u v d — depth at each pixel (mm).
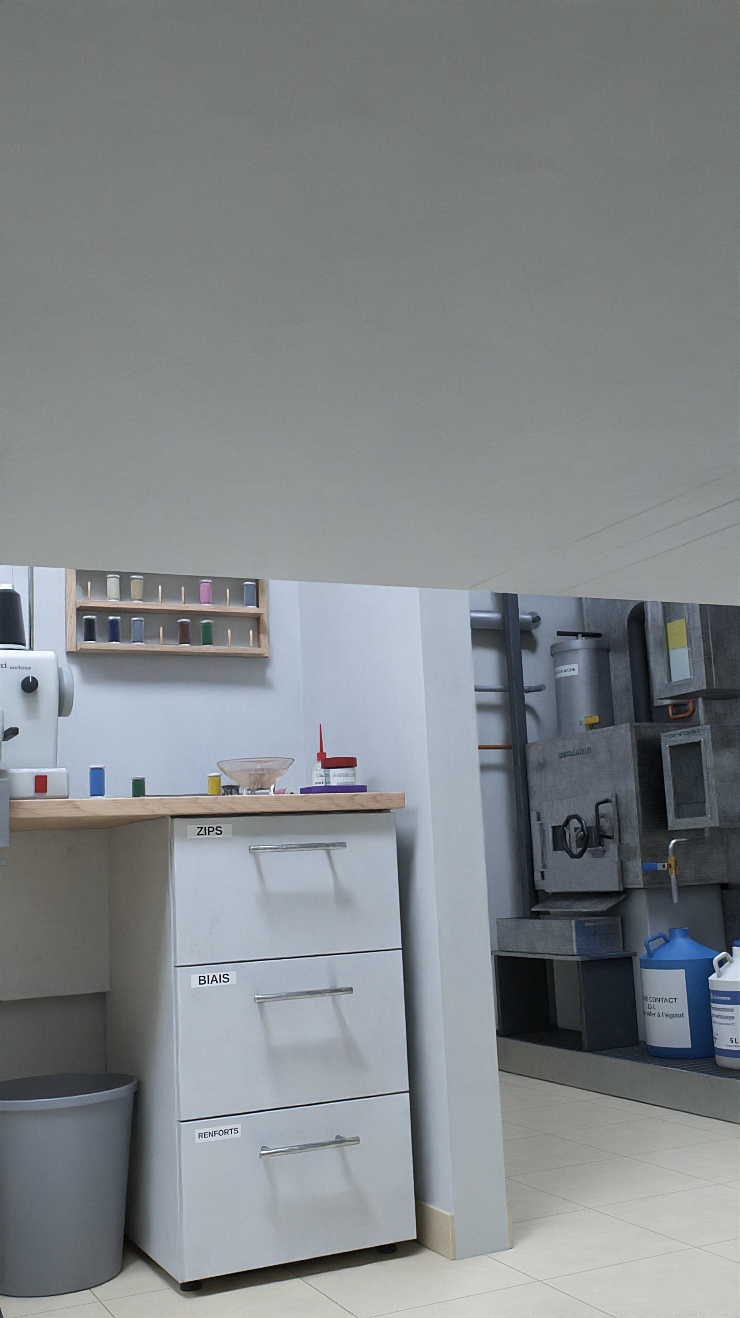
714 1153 2744
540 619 4480
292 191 180
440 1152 2148
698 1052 3381
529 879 4244
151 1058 2139
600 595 467
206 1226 1984
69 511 329
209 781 2340
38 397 251
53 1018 2414
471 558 401
